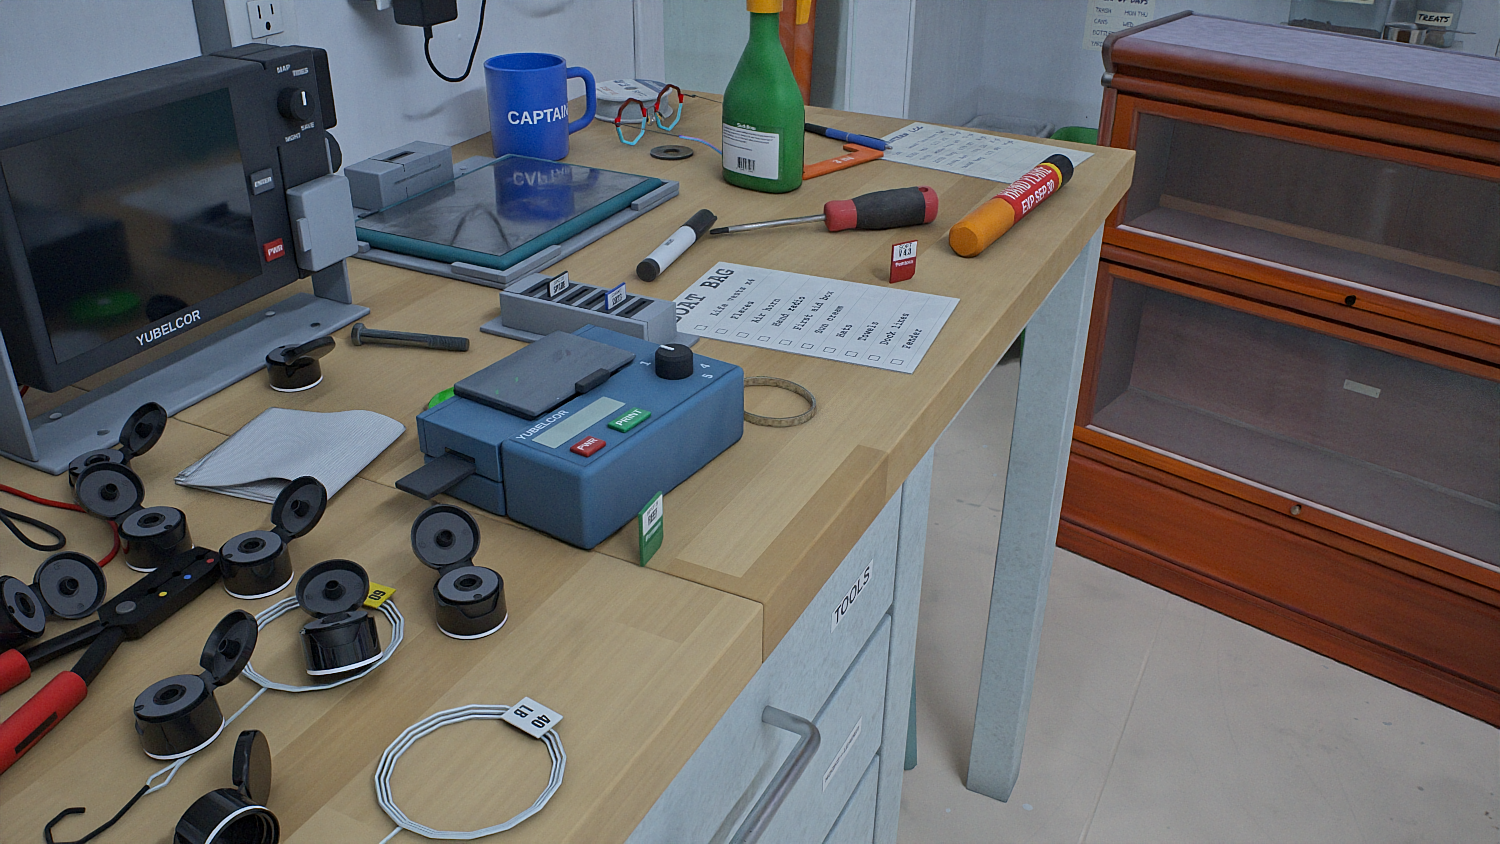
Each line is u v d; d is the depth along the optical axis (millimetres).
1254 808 1696
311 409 783
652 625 593
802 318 912
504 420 674
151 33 957
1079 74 2880
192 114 739
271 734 524
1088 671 1952
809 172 1217
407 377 824
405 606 604
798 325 900
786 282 973
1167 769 1762
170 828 477
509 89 1203
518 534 661
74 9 895
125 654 569
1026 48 2910
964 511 2361
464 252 979
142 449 683
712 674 570
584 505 632
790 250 1038
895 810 1078
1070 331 1362
